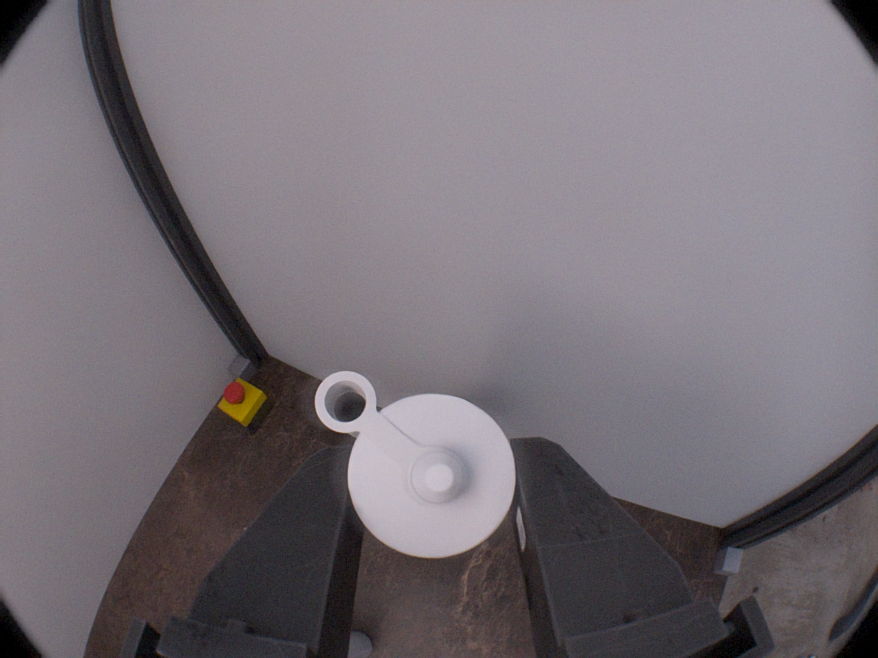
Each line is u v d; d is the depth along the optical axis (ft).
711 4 0.347
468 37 0.611
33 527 1.003
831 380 0.699
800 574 2.700
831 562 2.553
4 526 0.761
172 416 2.019
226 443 2.179
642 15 0.436
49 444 1.190
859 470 0.664
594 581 0.244
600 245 0.848
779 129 0.438
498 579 1.657
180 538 1.795
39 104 0.701
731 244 0.665
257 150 1.097
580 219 0.823
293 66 0.803
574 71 0.581
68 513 1.286
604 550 0.270
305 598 0.242
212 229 1.624
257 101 0.936
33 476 1.066
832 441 0.818
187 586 1.614
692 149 0.576
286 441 2.177
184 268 1.812
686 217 0.685
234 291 2.035
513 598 1.590
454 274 1.151
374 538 1.824
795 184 0.486
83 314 1.329
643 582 0.234
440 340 1.450
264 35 0.746
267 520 0.313
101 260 1.358
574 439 1.561
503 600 1.589
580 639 0.185
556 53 0.569
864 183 0.358
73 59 0.748
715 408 1.032
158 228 1.599
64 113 0.867
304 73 0.811
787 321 0.694
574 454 1.662
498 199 0.886
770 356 0.790
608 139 0.654
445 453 0.334
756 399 0.914
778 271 0.633
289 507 0.329
